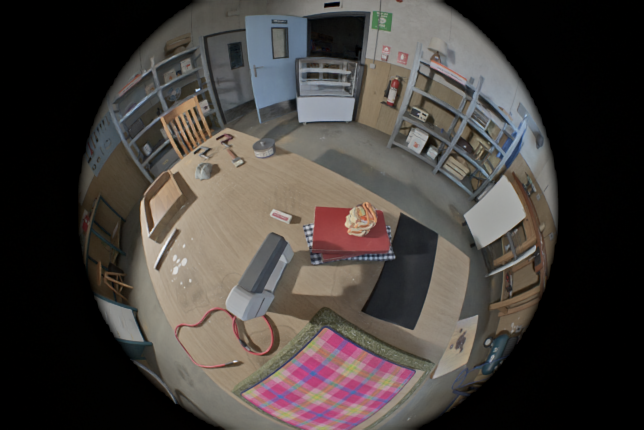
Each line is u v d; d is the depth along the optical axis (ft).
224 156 1.982
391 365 0.525
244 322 0.830
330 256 1.010
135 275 1.979
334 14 2.515
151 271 0.856
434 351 0.581
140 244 2.759
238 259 1.132
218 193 1.545
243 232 1.282
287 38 3.899
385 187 4.590
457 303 0.824
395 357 0.569
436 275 1.044
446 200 4.426
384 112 6.157
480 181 4.439
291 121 7.310
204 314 0.793
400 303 0.935
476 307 1.962
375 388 0.406
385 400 0.292
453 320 0.725
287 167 1.797
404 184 4.733
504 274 1.749
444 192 4.671
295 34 3.867
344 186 1.636
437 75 2.923
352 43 10.572
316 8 2.325
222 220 1.341
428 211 4.092
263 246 0.769
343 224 1.064
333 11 2.346
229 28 2.527
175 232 1.175
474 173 4.452
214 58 3.739
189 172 1.803
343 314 0.920
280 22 2.793
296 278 1.079
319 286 1.049
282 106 7.391
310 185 1.629
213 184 1.632
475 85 1.800
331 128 6.829
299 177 1.697
